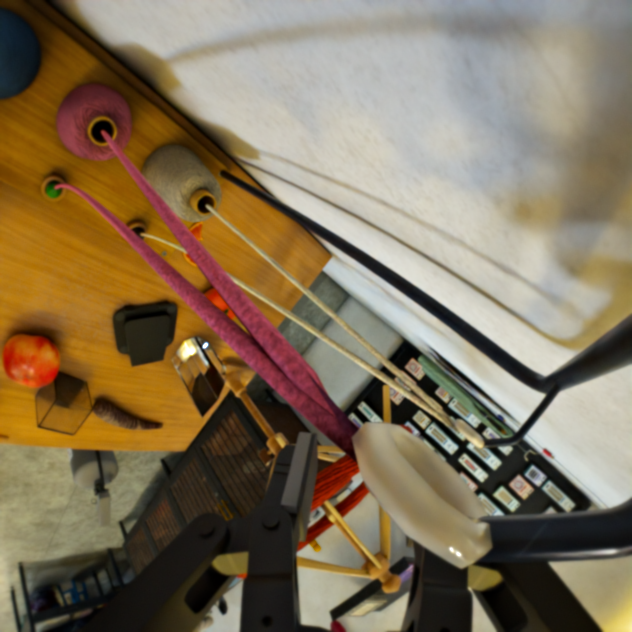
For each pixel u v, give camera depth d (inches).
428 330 28.02
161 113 13.59
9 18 5.52
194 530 3.01
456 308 12.97
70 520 74.95
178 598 2.36
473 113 3.18
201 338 26.06
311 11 3.16
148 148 14.33
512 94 2.49
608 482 17.04
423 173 5.47
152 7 5.04
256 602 2.15
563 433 16.89
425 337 36.51
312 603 75.87
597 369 2.98
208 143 16.89
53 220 13.58
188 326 24.41
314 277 30.79
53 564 81.08
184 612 2.44
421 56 2.88
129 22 6.47
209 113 11.69
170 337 23.41
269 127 8.90
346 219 13.54
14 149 9.97
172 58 7.71
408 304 23.16
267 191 22.34
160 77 10.55
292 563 2.68
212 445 76.27
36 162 10.99
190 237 2.60
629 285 3.28
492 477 63.81
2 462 49.77
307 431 90.40
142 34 6.93
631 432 7.01
